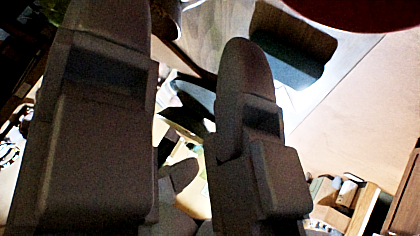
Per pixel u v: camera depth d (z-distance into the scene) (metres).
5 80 5.483
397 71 1.613
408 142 2.318
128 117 0.058
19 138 2.016
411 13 0.107
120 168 0.052
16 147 2.005
